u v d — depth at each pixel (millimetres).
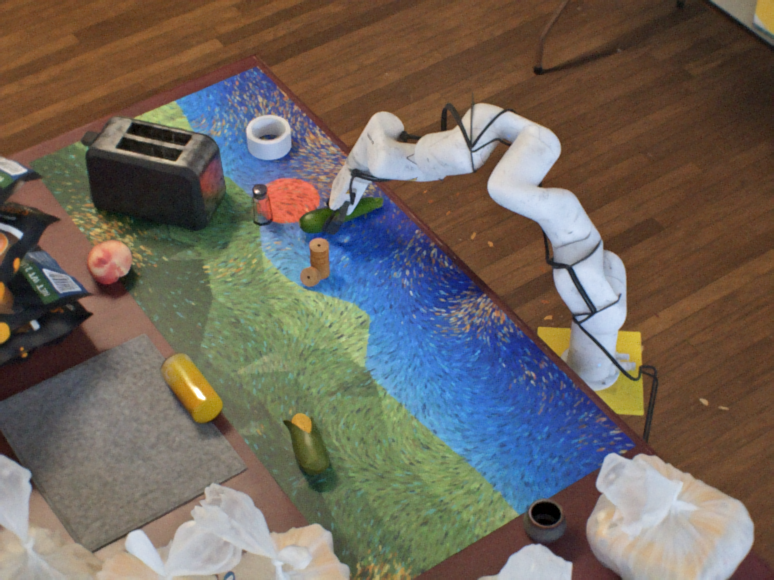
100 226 3399
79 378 3095
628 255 4401
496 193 2852
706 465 3889
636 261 4384
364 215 3414
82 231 3389
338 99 4889
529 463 2942
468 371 3101
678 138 4744
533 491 2897
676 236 4451
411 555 2802
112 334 3181
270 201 3448
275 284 3272
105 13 5213
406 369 3106
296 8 5221
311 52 5055
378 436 2990
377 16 5185
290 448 2972
